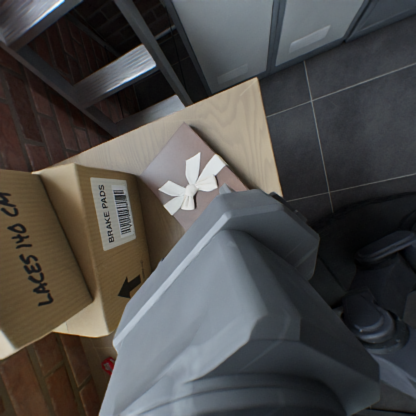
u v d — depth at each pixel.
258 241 0.070
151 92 1.176
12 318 0.191
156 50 0.536
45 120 0.608
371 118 0.882
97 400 0.576
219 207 0.074
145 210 0.390
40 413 0.445
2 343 0.187
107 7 0.866
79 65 0.802
